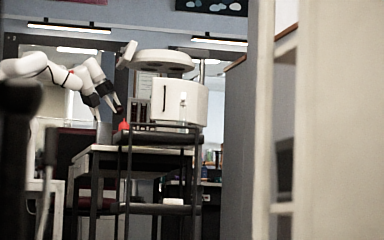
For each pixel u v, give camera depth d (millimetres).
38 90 1580
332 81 1960
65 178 6345
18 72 4515
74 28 8257
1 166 1556
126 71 8429
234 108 5477
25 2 8317
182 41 8605
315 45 1959
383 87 1985
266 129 2215
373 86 1980
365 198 1949
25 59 4536
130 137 4205
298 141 1967
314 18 1964
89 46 8377
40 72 4624
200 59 5143
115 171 4743
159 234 8371
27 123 1571
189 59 5009
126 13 8514
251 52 5208
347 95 1964
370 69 1982
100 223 7910
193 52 5107
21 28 8285
